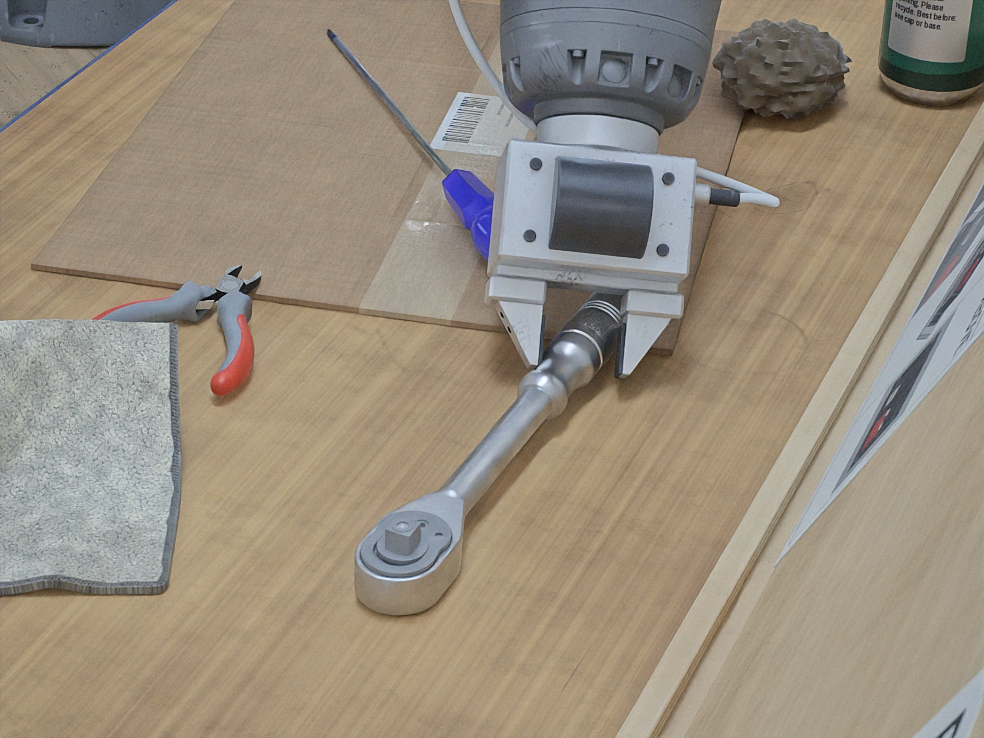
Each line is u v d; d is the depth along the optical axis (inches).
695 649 37.37
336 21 60.13
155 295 49.02
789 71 55.38
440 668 39.29
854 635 28.78
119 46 58.97
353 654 39.53
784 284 50.03
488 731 38.01
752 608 38.90
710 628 37.87
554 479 43.89
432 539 40.73
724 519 42.98
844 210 52.81
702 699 36.96
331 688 38.80
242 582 41.08
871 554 31.71
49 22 65.80
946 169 51.16
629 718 35.95
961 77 56.68
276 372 46.69
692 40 45.68
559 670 39.32
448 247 50.66
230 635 39.87
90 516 42.04
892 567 29.57
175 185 52.67
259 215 51.62
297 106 56.07
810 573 35.64
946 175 50.91
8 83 64.14
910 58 56.61
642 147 45.84
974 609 23.68
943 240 49.35
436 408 45.77
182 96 56.37
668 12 45.24
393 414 45.56
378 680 38.99
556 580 41.35
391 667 39.28
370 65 58.03
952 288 43.41
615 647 39.86
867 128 56.22
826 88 55.95
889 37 56.94
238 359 45.90
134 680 38.83
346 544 42.07
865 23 61.25
